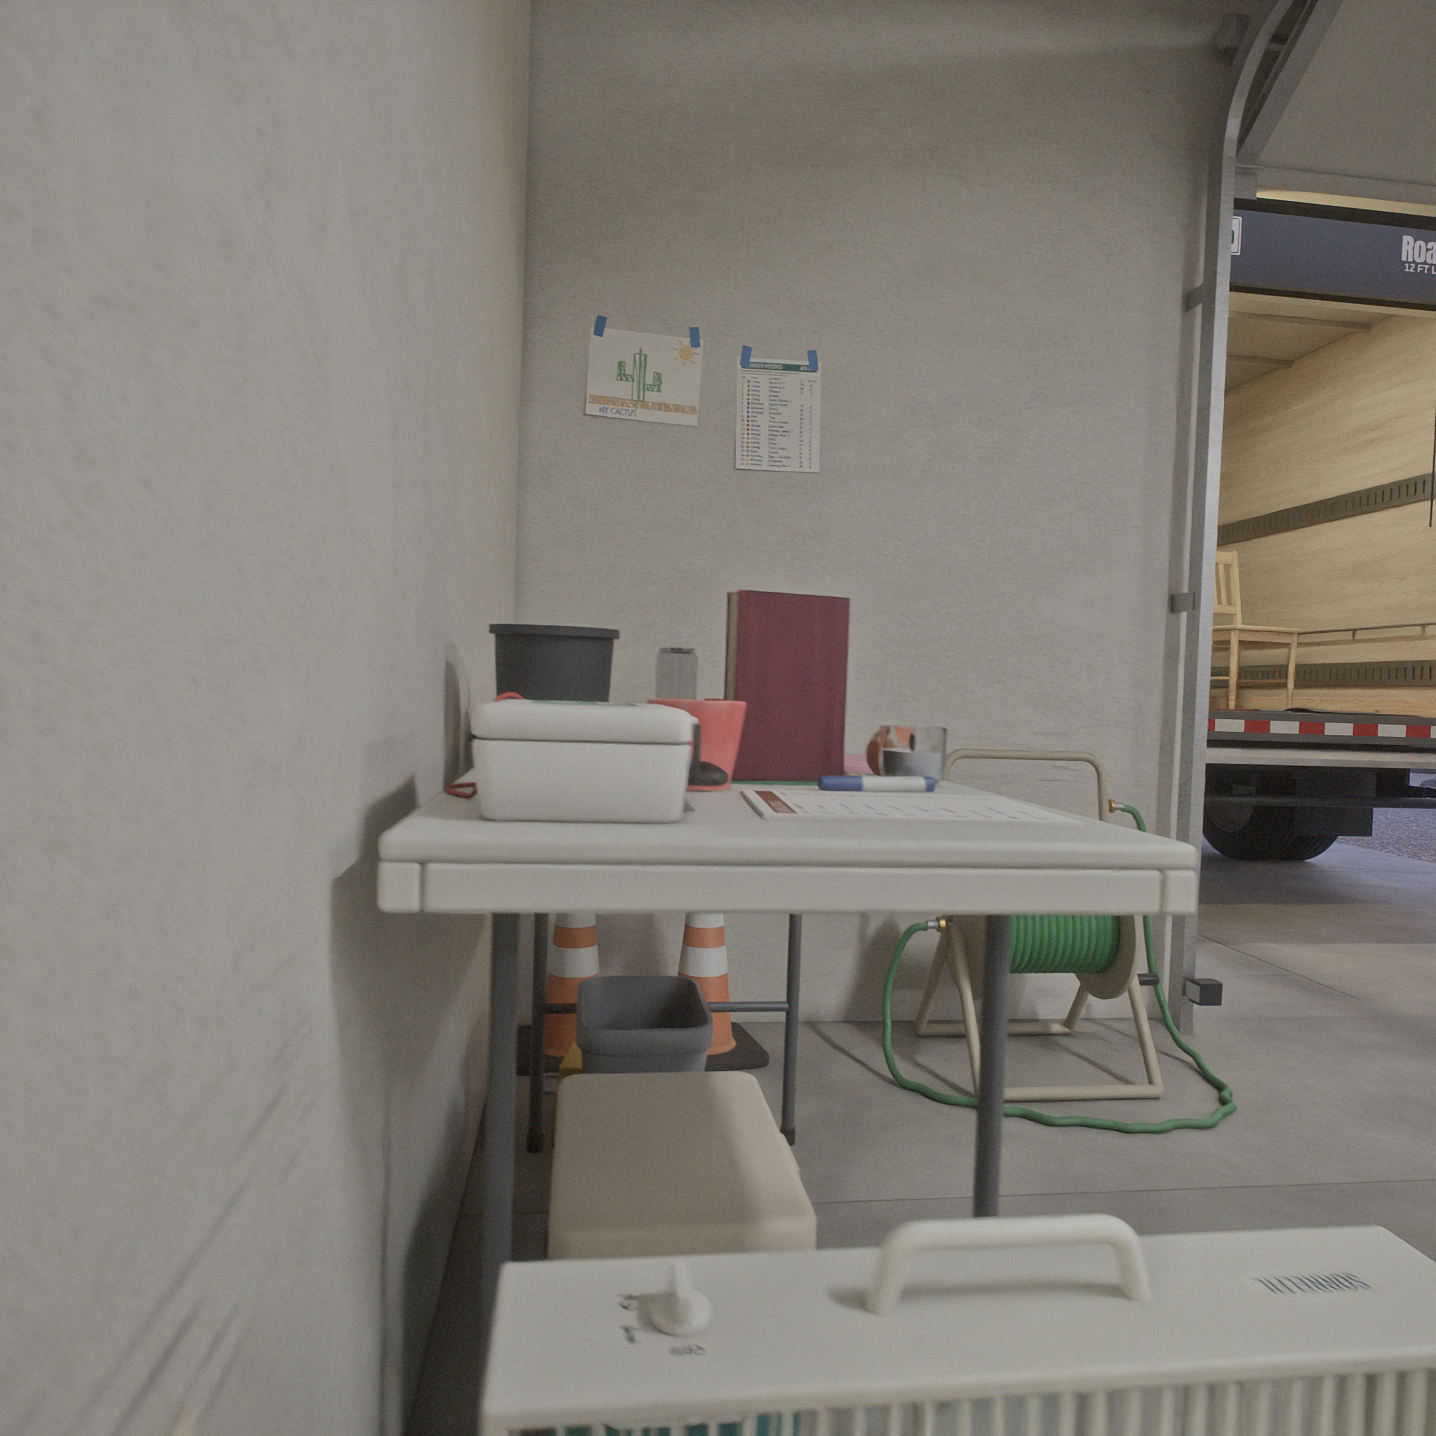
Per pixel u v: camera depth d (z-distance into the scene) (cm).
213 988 48.3
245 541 50.9
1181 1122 199.4
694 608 249.9
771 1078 218.7
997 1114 96.1
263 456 53.3
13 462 30.3
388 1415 100.5
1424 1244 159.2
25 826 31.5
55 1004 33.7
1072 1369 45.8
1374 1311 51.0
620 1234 100.0
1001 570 260.5
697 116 245.7
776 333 250.2
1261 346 571.6
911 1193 170.0
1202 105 263.4
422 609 106.5
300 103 58.0
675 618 249.4
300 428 60.0
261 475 53.1
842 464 253.7
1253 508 624.0
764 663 116.2
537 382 242.7
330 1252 73.8
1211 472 254.1
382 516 84.5
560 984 223.7
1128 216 261.7
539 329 242.4
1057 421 261.1
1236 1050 246.9
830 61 249.6
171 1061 43.5
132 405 38.0
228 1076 50.8
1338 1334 49.0
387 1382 99.3
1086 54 258.6
